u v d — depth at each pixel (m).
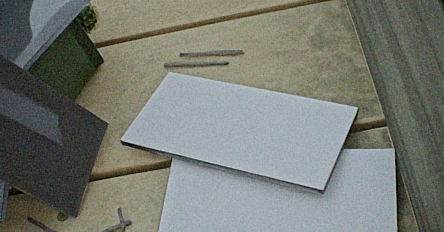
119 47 0.533
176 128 0.450
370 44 0.433
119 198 0.440
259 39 0.508
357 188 0.401
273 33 0.509
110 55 0.529
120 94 0.500
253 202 0.409
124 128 0.478
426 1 0.438
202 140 0.437
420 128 0.375
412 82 0.397
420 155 0.364
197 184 0.426
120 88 0.504
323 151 0.412
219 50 0.509
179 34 0.529
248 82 0.483
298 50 0.493
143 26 0.543
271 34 0.509
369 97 0.453
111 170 0.458
